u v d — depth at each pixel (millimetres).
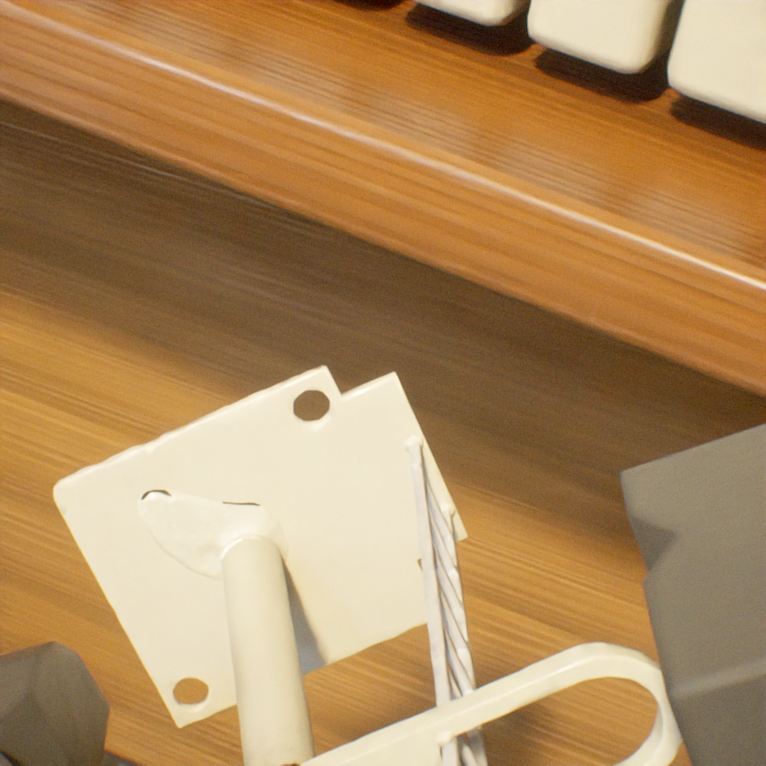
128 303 174
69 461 186
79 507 102
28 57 116
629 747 171
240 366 172
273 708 87
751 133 117
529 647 171
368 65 115
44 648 84
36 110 117
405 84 114
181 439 101
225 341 171
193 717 107
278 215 163
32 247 177
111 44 113
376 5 123
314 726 187
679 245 103
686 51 111
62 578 193
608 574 164
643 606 164
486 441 164
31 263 177
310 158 110
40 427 186
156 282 172
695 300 103
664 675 68
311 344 168
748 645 68
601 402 157
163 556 103
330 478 103
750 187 110
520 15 126
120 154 168
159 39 113
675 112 117
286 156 111
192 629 105
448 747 77
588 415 159
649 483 78
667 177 109
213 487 102
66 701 84
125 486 102
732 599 70
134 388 178
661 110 117
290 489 103
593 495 162
